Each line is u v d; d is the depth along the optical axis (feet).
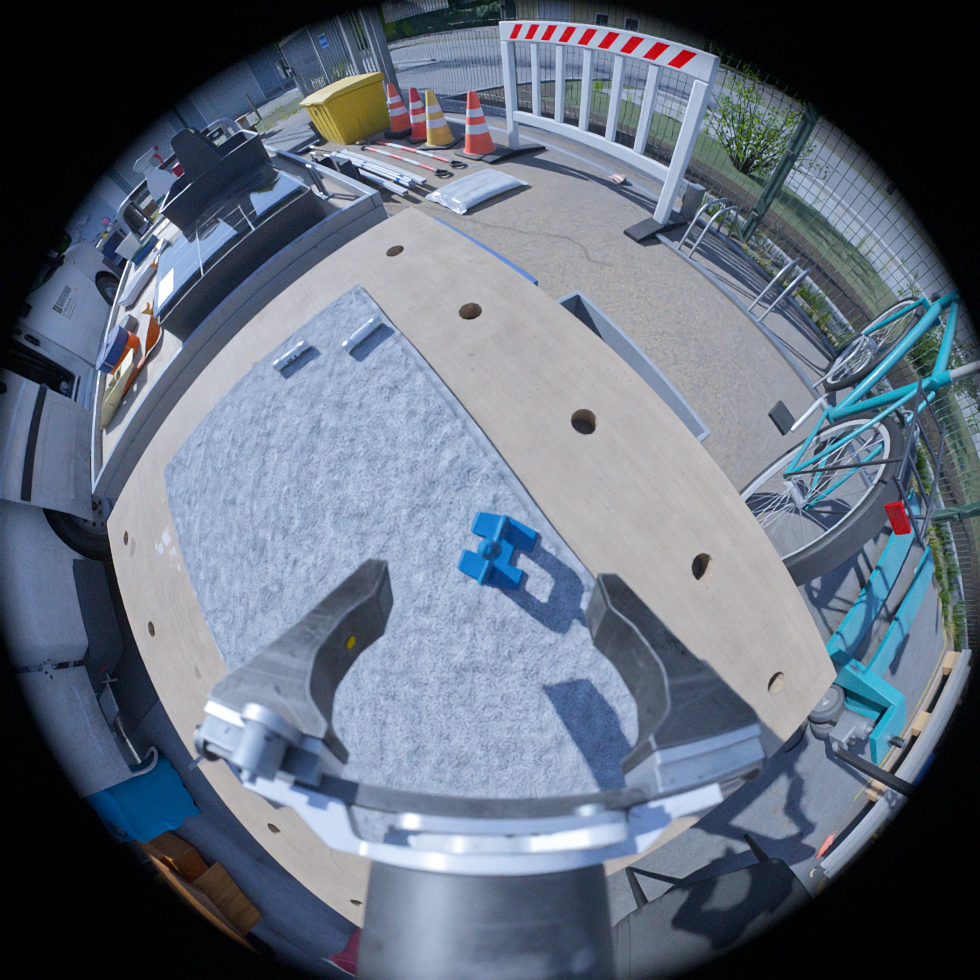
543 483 0.695
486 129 3.997
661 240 3.770
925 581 2.231
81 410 2.751
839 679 2.199
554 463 0.700
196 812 2.682
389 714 0.623
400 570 0.674
